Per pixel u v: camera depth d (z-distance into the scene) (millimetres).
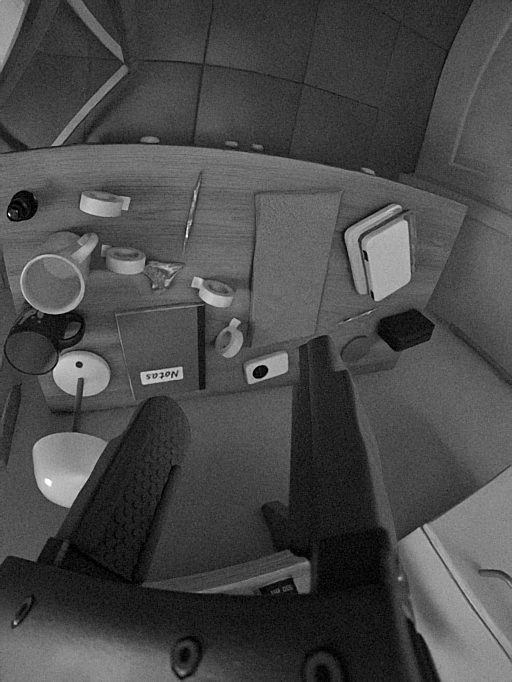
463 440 678
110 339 511
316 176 448
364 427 69
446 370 922
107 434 570
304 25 822
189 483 519
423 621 316
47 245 330
